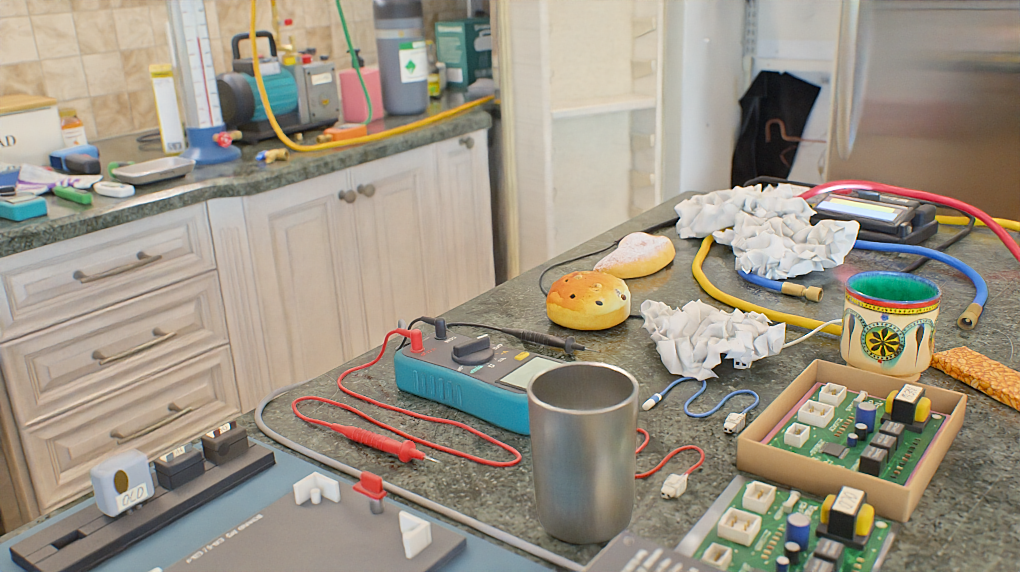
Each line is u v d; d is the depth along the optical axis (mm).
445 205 2353
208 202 1821
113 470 664
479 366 841
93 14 2185
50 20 2106
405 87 2371
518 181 2478
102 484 660
